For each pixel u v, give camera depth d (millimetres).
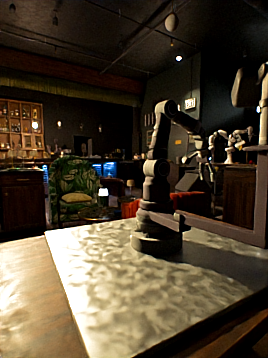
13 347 327
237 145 4404
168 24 2492
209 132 5346
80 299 417
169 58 5275
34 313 400
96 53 5007
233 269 528
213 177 837
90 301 411
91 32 4179
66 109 8342
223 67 5449
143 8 3522
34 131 7495
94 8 3516
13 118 7228
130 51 4922
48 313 400
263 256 597
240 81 386
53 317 389
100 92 6138
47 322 378
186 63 5326
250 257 592
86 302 409
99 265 551
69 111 8412
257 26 4021
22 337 346
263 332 379
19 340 340
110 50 4872
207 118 5260
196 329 355
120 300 414
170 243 609
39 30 4106
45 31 4139
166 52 4978
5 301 434
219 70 5369
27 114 7335
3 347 327
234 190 2852
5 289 474
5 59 4763
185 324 353
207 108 5230
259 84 385
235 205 2852
